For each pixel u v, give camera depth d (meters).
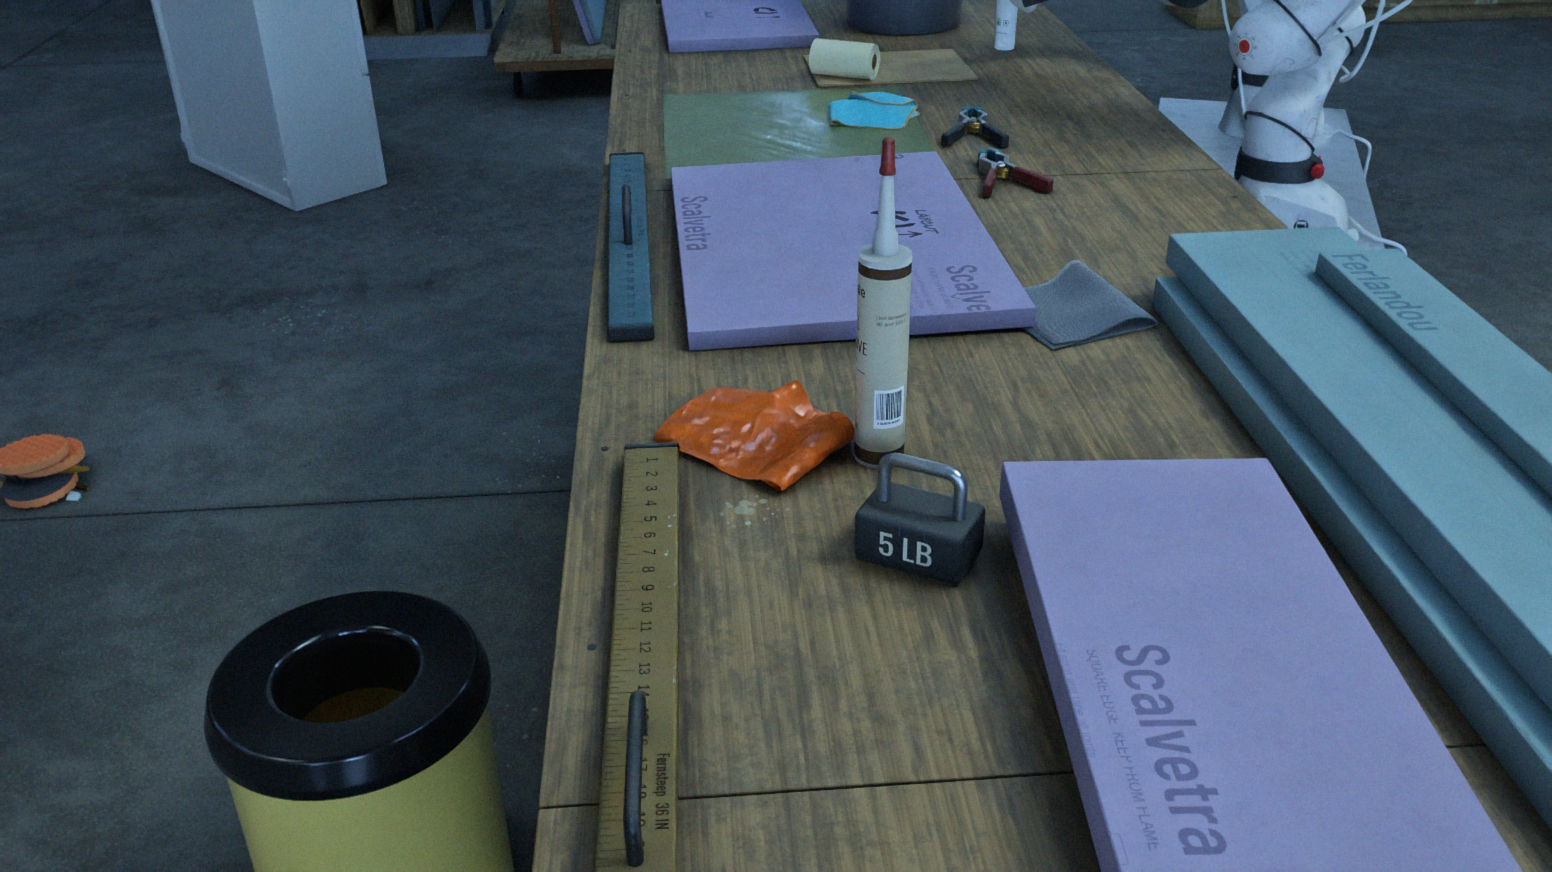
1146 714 0.901
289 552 2.748
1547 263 3.948
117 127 5.265
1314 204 2.198
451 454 3.078
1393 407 1.233
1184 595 1.014
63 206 4.509
